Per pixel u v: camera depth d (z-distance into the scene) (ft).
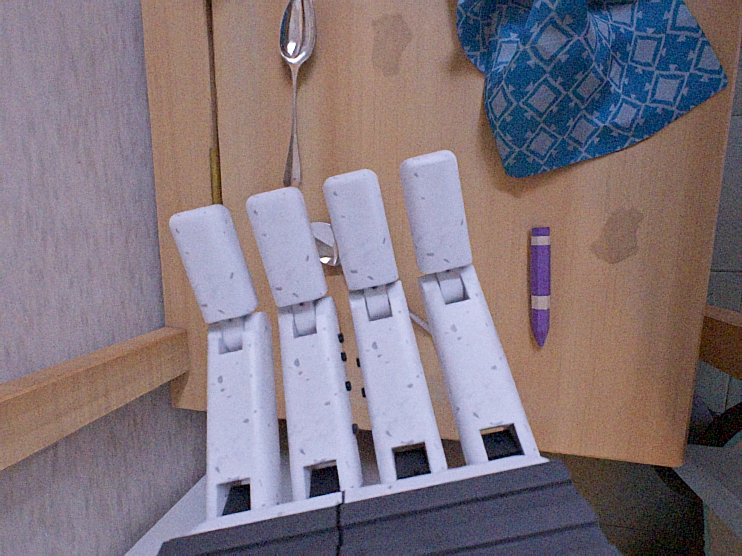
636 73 0.778
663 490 2.289
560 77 0.701
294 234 0.305
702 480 0.837
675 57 0.764
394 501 0.211
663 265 0.828
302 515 0.216
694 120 0.779
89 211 0.947
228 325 0.333
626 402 0.884
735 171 1.989
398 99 0.900
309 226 0.324
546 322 0.865
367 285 0.318
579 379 0.900
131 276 1.077
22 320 0.807
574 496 0.197
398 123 0.908
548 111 0.747
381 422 0.280
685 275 0.822
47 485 0.870
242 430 0.291
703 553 1.599
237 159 1.011
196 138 1.029
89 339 0.959
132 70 1.057
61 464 0.900
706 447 0.942
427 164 0.293
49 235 0.855
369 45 0.898
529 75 0.705
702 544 1.599
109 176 0.998
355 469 0.276
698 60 0.757
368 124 0.924
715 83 0.758
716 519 1.461
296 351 0.312
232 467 0.280
